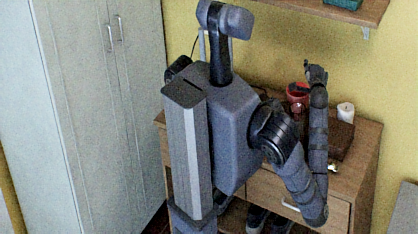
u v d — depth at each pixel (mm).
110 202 2466
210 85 1568
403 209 2088
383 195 2342
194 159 1502
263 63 2387
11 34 1966
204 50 2308
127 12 2316
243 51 2419
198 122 1459
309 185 1593
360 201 2013
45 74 1966
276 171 1545
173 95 1459
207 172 1562
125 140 2483
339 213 1946
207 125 1514
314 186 1628
